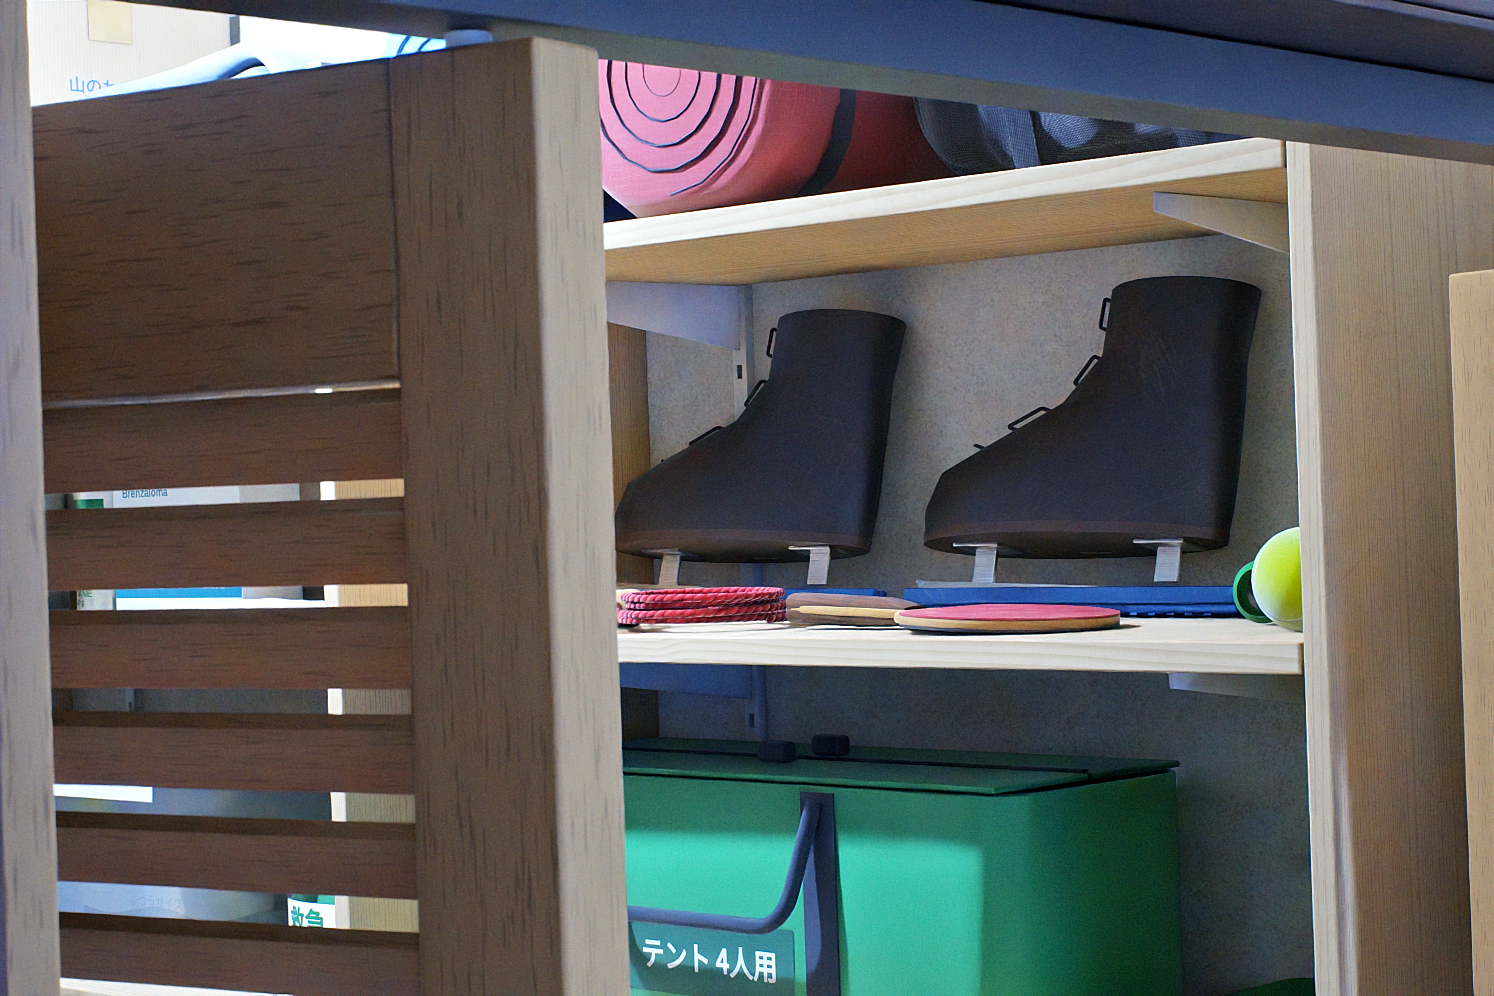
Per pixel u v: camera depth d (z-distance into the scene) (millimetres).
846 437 2339
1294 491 2154
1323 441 1721
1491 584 1602
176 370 761
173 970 785
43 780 596
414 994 747
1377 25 923
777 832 2114
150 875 793
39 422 597
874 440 2340
